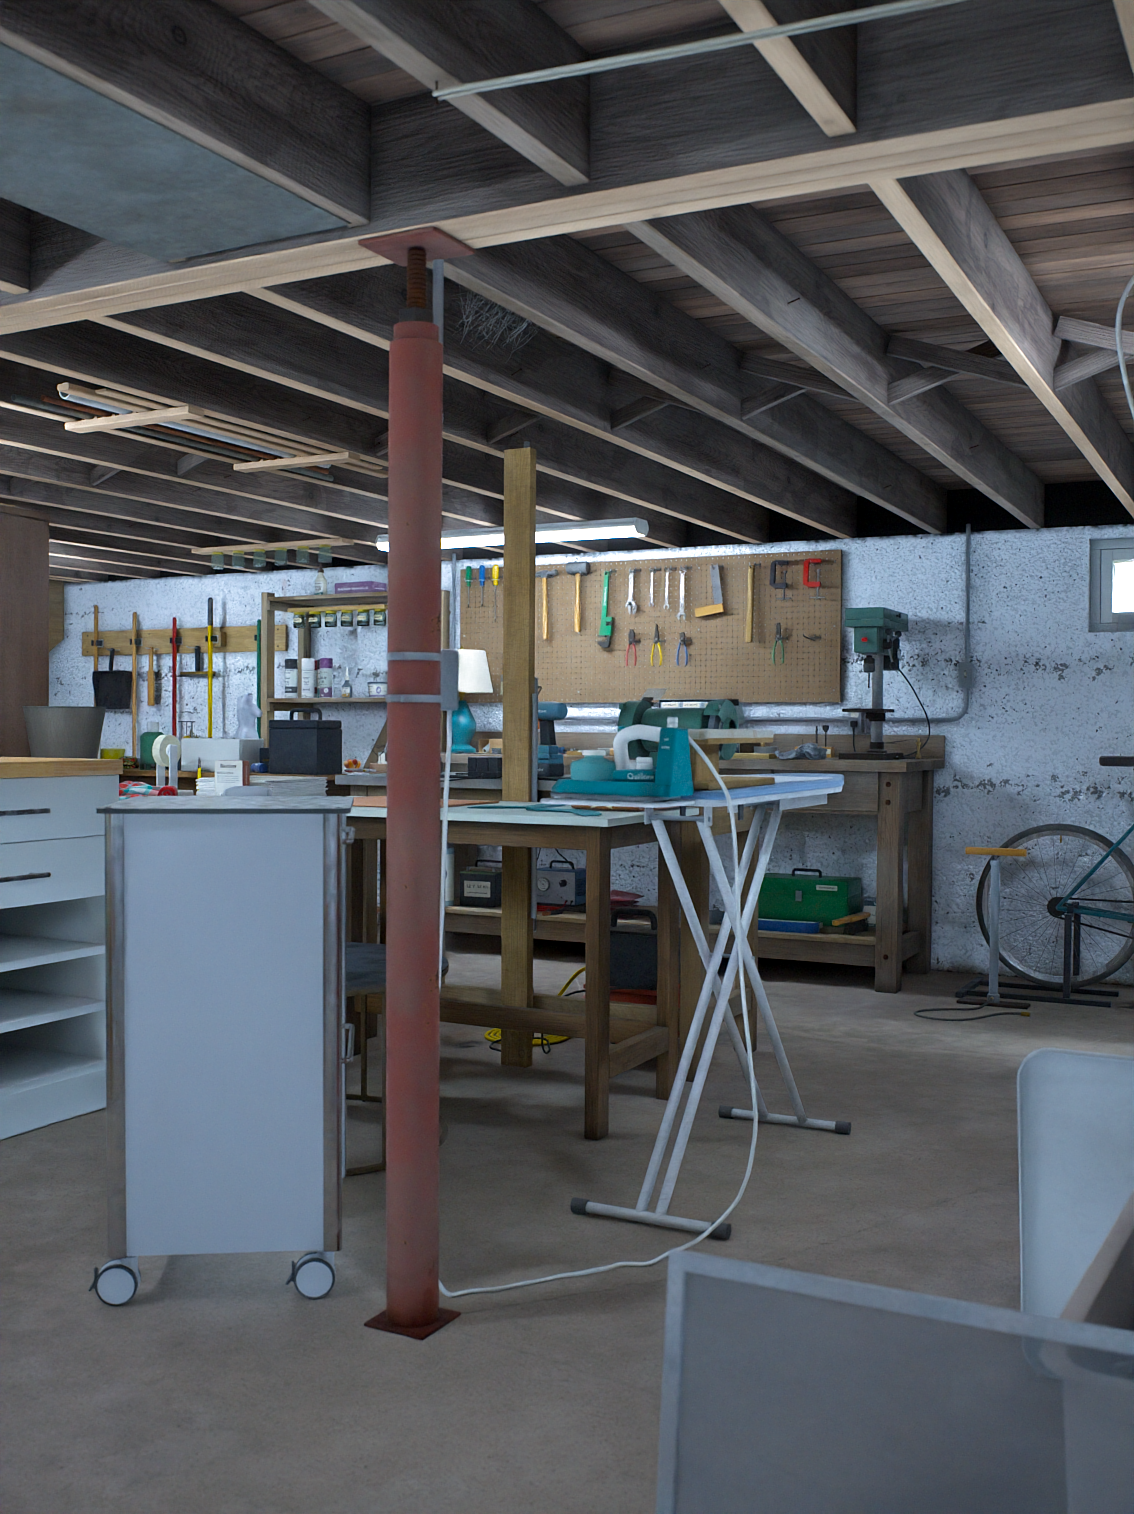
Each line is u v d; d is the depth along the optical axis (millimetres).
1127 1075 2089
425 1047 2387
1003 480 5100
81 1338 2341
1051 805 5819
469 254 2418
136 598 8106
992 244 2819
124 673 8095
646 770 2671
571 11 2030
